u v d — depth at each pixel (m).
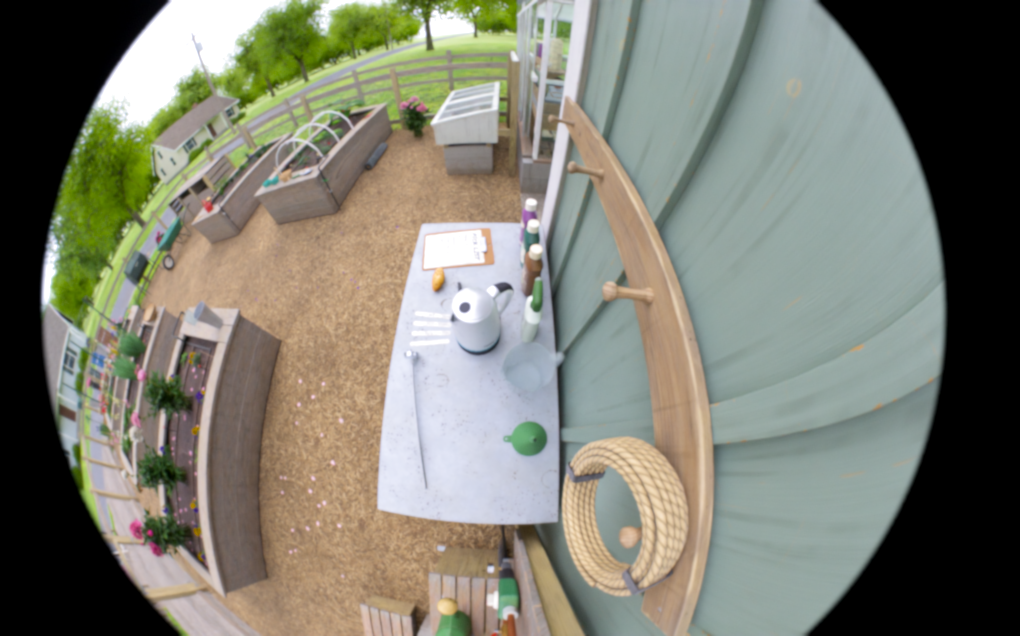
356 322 1.894
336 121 3.011
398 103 3.143
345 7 14.859
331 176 2.306
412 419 0.783
